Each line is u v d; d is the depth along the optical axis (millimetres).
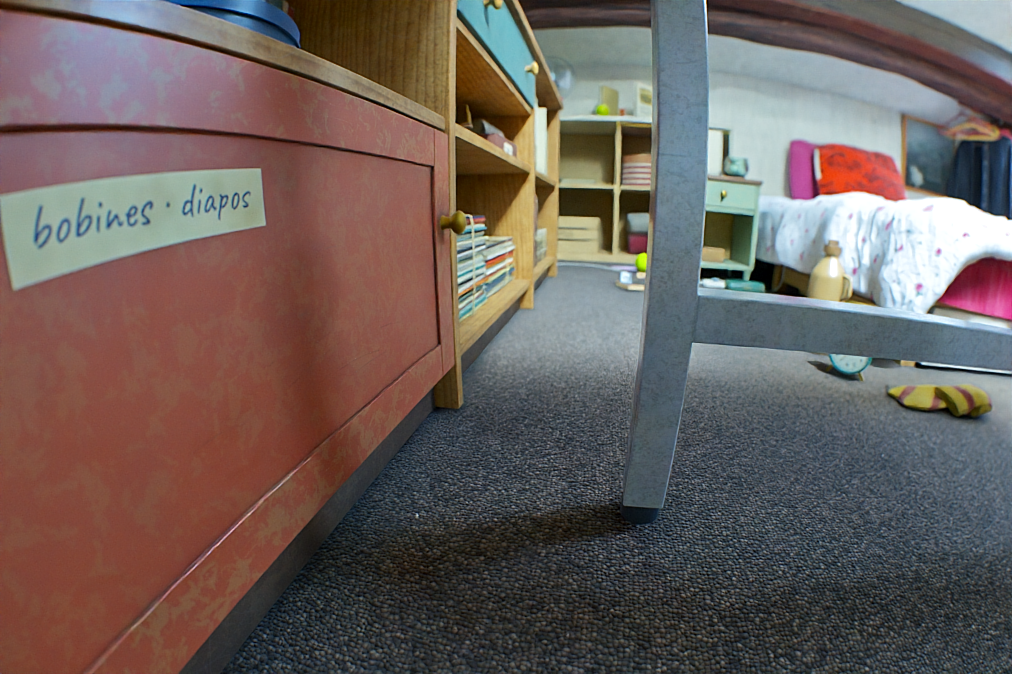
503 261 1054
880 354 280
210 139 165
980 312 662
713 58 2017
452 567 326
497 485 436
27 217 81
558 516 390
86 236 109
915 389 598
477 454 493
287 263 243
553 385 688
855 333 280
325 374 294
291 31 213
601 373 738
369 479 424
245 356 213
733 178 1568
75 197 100
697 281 294
